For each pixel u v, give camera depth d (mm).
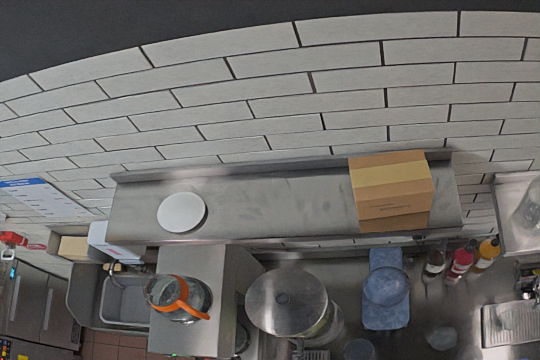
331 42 659
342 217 935
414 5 566
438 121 840
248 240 965
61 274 2403
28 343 2043
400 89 757
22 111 845
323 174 1001
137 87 778
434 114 819
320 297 1131
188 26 632
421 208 878
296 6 589
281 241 963
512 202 1012
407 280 1084
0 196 1306
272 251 1633
